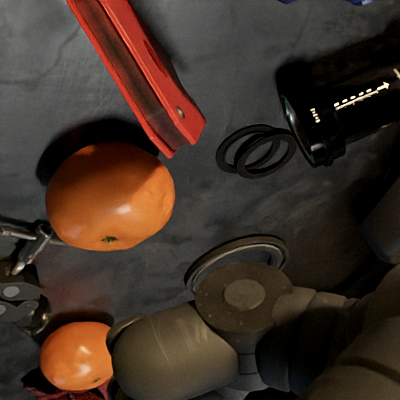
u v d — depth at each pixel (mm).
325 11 304
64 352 450
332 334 107
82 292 449
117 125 324
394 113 321
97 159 305
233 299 116
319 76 344
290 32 309
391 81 316
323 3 299
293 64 329
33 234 361
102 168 302
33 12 251
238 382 120
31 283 383
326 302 113
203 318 114
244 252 479
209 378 113
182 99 256
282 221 460
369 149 421
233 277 122
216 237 448
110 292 462
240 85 330
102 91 301
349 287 597
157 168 317
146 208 309
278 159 395
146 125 217
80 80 291
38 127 306
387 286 84
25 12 249
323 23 311
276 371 110
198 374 112
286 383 112
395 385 65
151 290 480
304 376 108
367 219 477
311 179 427
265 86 336
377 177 455
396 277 84
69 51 274
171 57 298
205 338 112
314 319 109
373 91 316
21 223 362
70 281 432
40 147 317
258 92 339
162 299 498
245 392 131
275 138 370
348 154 417
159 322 115
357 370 69
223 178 393
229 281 121
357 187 457
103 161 304
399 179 445
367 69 325
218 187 399
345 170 432
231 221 437
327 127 313
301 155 400
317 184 435
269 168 397
